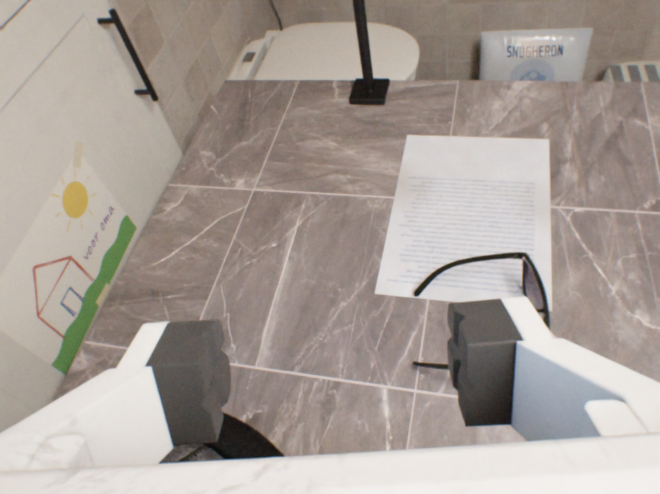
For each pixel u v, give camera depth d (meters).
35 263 0.726
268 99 0.974
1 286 0.675
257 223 0.793
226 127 0.943
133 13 1.141
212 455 0.472
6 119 0.665
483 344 0.090
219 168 0.880
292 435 0.593
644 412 0.070
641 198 0.714
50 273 0.754
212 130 0.944
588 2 1.657
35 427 0.078
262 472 0.058
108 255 0.873
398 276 0.698
